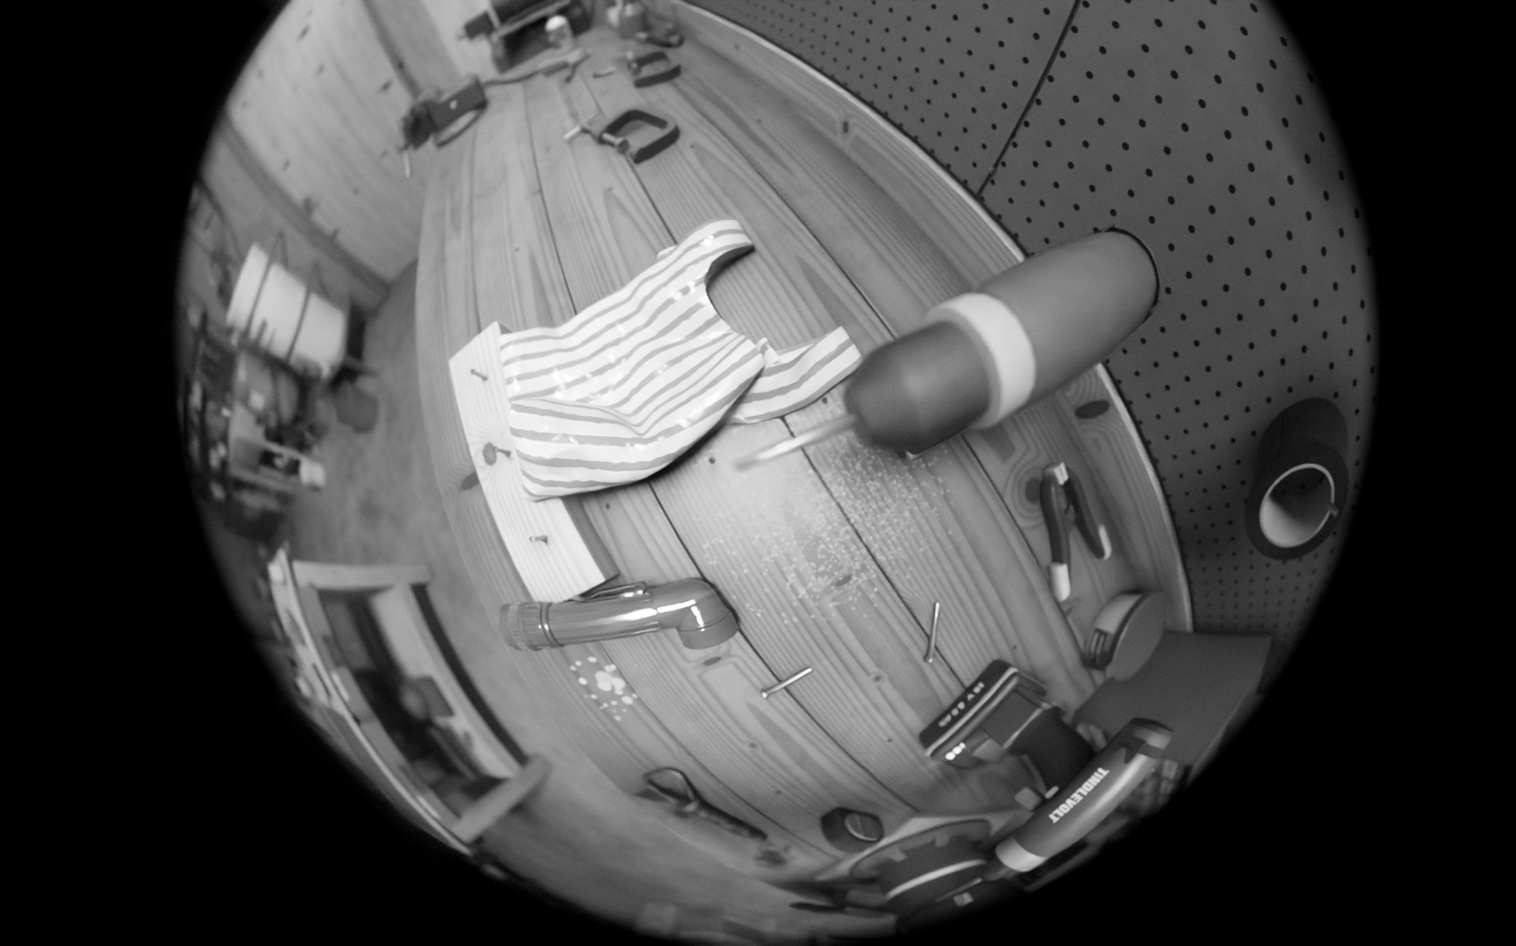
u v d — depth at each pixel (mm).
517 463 285
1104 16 97
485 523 293
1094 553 271
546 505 273
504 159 501
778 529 307
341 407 992
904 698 234
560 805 454
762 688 245
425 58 704
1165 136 114
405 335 1352
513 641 183
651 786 170
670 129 462
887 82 328
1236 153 63
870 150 420
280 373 702
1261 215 61
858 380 124
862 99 409
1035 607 261
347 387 1032
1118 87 127
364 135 742
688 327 369
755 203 437
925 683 240
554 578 248
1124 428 248
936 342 118
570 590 245
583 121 523
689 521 308
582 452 255
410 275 1499
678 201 440
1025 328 111
